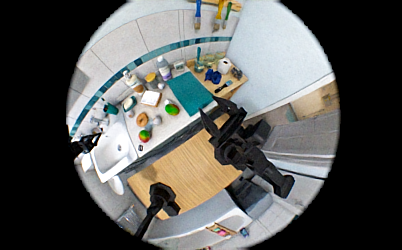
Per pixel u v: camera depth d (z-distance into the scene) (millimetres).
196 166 431
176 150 443
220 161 449
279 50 273
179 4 128
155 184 345
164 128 389
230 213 467
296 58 205
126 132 342
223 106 232
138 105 399
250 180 1089
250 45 426
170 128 394
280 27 153
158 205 210
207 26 312
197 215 587
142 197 291
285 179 138
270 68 423
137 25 126
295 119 1792
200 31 333
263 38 302
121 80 289
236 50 566
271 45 295
